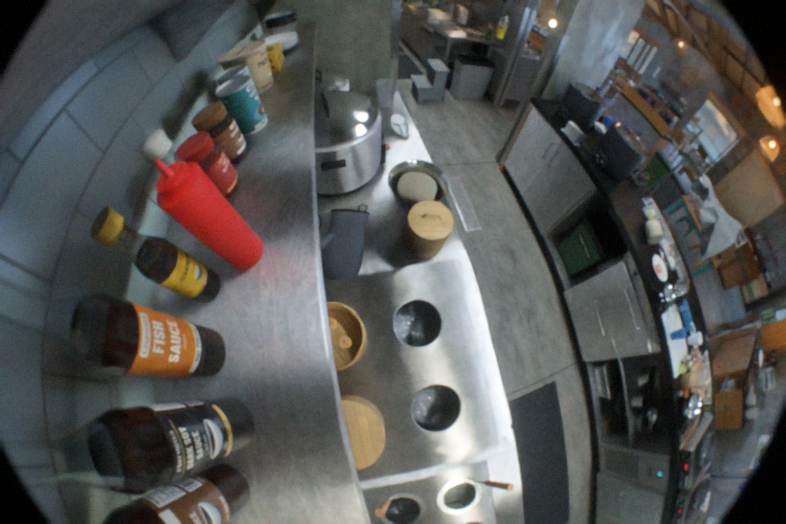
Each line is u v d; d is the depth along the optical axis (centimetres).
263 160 38.3
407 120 120.2
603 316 120.9
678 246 94.6
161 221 31.7
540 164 162.8
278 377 24.9
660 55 235.4
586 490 101.8
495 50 225.2
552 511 98.7
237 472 18.9
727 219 45.9
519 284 178.1
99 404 12.4
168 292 28.4
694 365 58.6
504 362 154.6
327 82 95.7
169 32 22.2
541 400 141.0
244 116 37.3
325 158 76.1
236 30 54.1
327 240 87.4
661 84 288.3
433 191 89.8
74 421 7.9
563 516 94.0
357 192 99.2
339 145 73.9
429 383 50.2
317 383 24.9
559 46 99.5
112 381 15.8
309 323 27.6
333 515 18.1
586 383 141.2
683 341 68.5
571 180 134.8
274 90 49.2
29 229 6.7
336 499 19.1
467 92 267.3
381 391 49.5
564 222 160.1
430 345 53.6
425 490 56.2
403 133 112.0
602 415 119.4
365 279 59.8
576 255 153.1
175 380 23.4
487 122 260.9
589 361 138.3
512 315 168.3
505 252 189.1
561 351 155.6
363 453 36.7
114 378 16.3
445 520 50.6
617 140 94.8
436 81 242.4
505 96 264.3
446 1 212.1
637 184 114.2
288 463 20.7
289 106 45.3
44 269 8.9
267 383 24.5
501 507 50.9
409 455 43.4
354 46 102.9
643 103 187.2
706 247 61.6
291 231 32.4
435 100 276.2
